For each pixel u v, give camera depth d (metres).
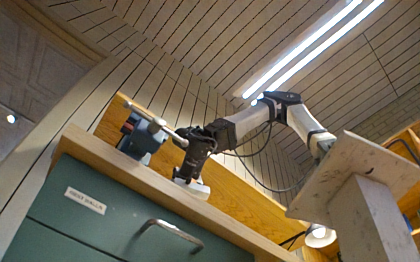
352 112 2.324
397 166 0.458
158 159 1.030
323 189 0.512
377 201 0.440
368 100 2.204
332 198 0.528
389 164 0.455
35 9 1.032
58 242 0.325
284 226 1.396
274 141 2.620
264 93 0.759
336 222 0.501
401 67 1.908
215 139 0.681
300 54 1.514
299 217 0.582
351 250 0.441
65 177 0.375
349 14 1.283
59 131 0.864
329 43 1.415
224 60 1.961
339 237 0.482
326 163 0.459
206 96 1.970
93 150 0.405
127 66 1.388
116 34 1.465
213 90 2.138
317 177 0.486
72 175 0.387
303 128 0.661
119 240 0.404
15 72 1.856
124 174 0.447
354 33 1.350
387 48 1.791
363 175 0.480
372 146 0.424
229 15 1.661
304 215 0.576
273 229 1.416
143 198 0.482
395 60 1.865
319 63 1.528
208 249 0.547
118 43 1.432
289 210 0.564
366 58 1.881
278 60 1.543
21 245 0.282
